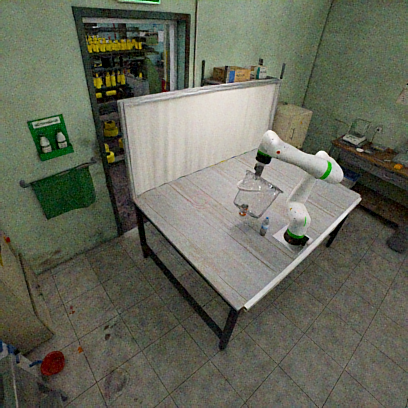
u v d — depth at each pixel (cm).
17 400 91.3
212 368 176.9
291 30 281.9
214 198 213.6
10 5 124.4
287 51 298.8
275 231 185.5
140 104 167.6
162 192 216.5
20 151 165.1
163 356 181.9
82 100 176.0
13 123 153.0
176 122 197.5
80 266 243.2
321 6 293.7
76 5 141.4
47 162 182.9
